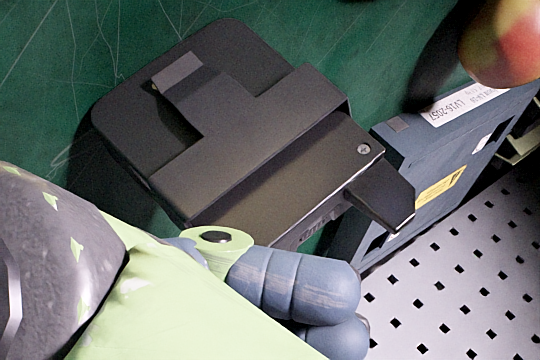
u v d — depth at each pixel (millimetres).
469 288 563
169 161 160
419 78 324
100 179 193
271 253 98
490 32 274
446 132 347
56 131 164
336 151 163
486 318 550
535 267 603
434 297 546
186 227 152
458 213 612
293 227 156
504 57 280
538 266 605
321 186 159
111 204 207
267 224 155
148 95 166
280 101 160
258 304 98
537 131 597
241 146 156
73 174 182
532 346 548
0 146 154
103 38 152
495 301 564
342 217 410
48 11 135
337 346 106
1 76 139
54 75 150
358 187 162
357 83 274
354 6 225
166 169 153
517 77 291
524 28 269
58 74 150
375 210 160
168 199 151
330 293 94
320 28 219
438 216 510
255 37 173
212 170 153
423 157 343
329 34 227
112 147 162
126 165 166
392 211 160
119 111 164
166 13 161
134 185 209
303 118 159
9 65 139
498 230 615
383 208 161
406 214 160
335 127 165
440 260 571
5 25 130
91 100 165
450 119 356
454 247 585
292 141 158
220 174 153
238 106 159
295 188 159
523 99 417
